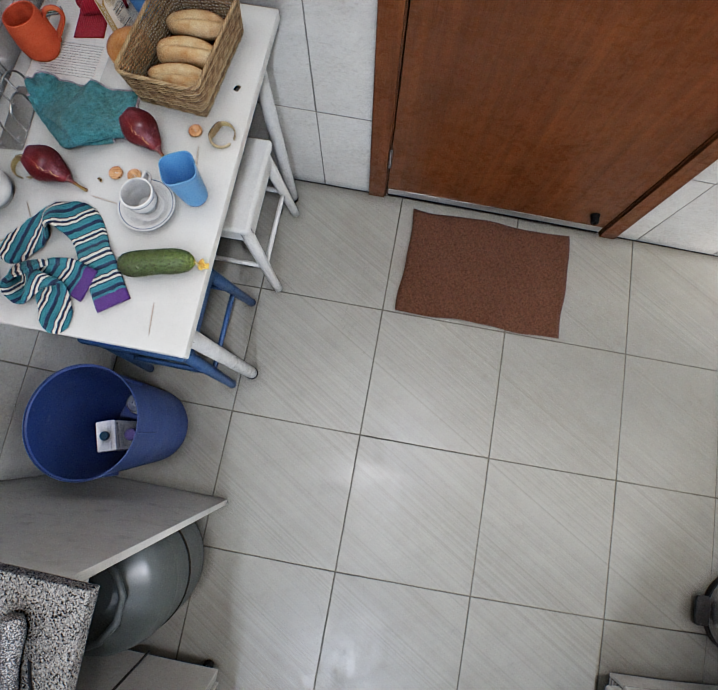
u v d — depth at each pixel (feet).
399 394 5.164
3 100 3.054
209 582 4.741
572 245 5.554
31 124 3.020
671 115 3.593
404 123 4.301
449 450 5.053
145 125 2.829
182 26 2.997
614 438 5.105
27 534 2.631
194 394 5.126
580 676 4.617
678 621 4.733
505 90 3.681
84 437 4.419
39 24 2.863
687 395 5.215
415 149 4.656
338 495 4.938
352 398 5.150
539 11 2.968
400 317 5.339
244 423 5.071
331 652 4.629
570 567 4.829
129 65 2.886
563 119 3.869
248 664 4.593
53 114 2.897
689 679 4.617
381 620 4.697
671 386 5.232
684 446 5.101
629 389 5.218
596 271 5.494
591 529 4.910
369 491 4.951
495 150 4.437
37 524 2.845
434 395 5.169
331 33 3.445
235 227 3.949
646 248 5.564
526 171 4.667
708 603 4.637
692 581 4.815
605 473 5.028
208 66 2.795
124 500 3.939
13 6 2.842
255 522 4.869
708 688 4.446
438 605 4.735
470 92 3.773
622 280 5.477
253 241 4.236
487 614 4.724
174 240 2.871
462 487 4.975
